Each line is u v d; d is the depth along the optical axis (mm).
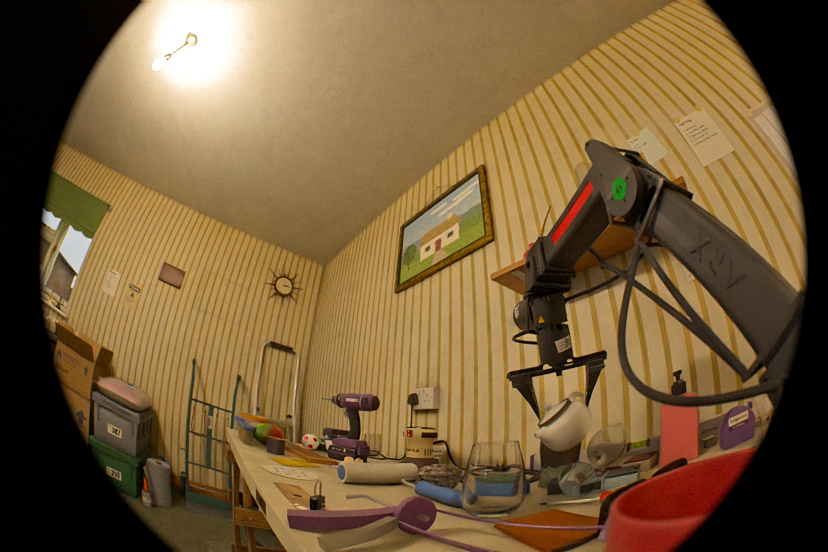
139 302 1535
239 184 1930
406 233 1769
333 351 2048
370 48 1156
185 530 615
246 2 802
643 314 619
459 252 1302
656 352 550
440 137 1634
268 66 1172
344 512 234
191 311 1867
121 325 1343
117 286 1405
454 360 1119
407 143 1679
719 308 431
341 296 2271
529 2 880
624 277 279
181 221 2022
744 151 399
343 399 931
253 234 2482
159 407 1347
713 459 61
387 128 1588
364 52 1174
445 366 1144
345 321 2050
